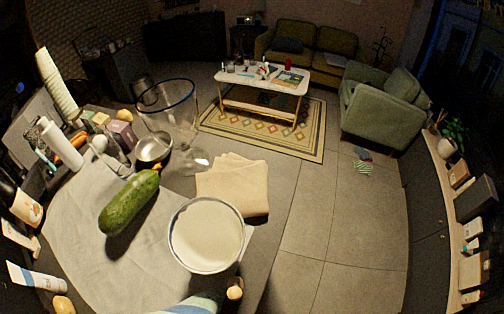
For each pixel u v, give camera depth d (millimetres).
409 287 582
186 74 2335
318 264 837
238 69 1419
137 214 243
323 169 1262
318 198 1112
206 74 2290
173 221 158
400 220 945
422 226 720
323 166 1279
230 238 219
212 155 327
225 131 1511
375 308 590
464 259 273
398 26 1298
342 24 1694
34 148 207
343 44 1707
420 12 843
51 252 156
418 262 610
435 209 645
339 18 1645
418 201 851
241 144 344
